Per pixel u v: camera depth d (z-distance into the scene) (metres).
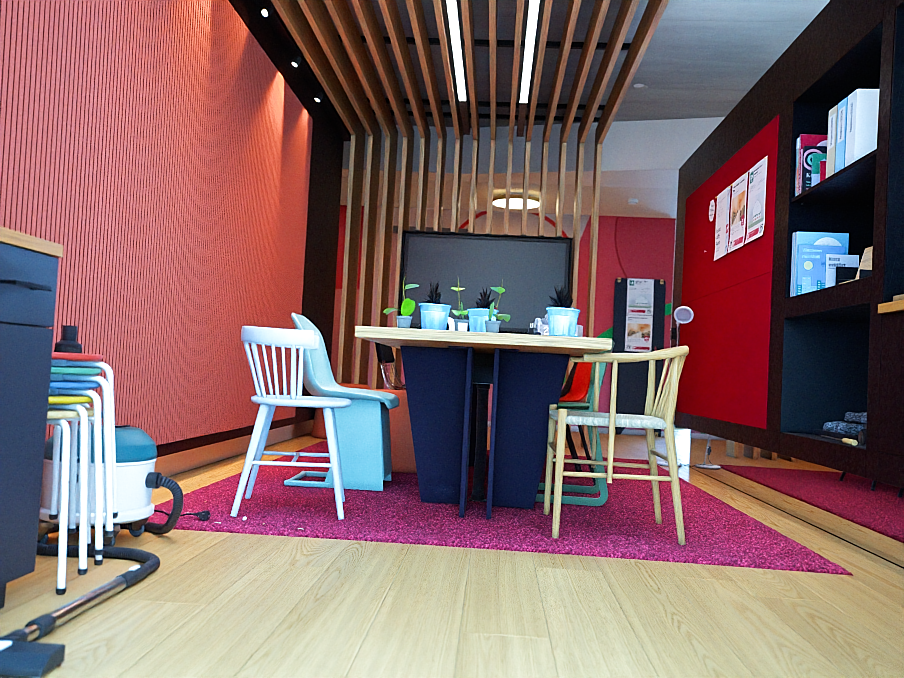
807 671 1.798
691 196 6.009
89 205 3.023
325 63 6.093
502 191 8.609
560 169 7.306
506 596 2.250
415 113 6.710
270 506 3.367
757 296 4.364
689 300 5.895
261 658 1.687
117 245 3.257
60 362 2.215
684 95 6.783
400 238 7.356
